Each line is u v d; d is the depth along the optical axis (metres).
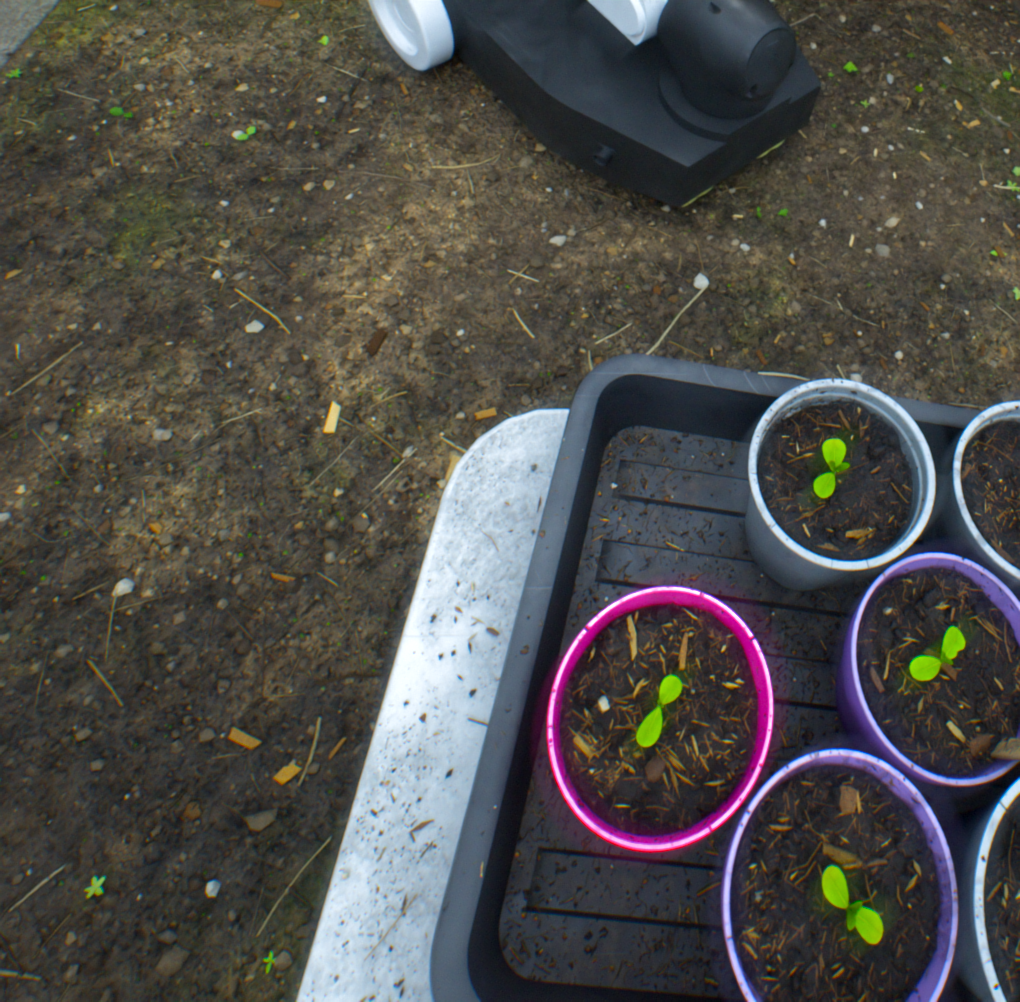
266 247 1.287
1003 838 0.333
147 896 0.849
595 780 0.328
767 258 1.459
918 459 0.420
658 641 0.355
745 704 0.352
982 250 1.562
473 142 1.484
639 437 0.480
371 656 1.005
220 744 0.931
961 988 0.364
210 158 1.359
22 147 1.306
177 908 0.848
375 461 1.136
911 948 0.316
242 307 1.224
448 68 1.571
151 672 0.956
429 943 0.341
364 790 0.366
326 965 0.332
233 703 0.954
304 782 0.926
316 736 0.949
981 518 0.408
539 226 1.407
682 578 0.438
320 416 1.157
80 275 1.207
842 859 0.326
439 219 1.378
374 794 0.365
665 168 1.352
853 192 1.586
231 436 1.118
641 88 1.407
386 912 0.344
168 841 0.877
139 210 1.283
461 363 1.240
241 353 1.185
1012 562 0.399
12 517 1.016
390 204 1.375
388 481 1.124
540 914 0.352
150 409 1.119
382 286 1.289
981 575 0.398
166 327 1.188
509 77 1.429
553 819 0.371
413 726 0.382
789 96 1.436
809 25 1.846
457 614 0.412
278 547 1.053
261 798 0.911
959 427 0.474
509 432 0.469
